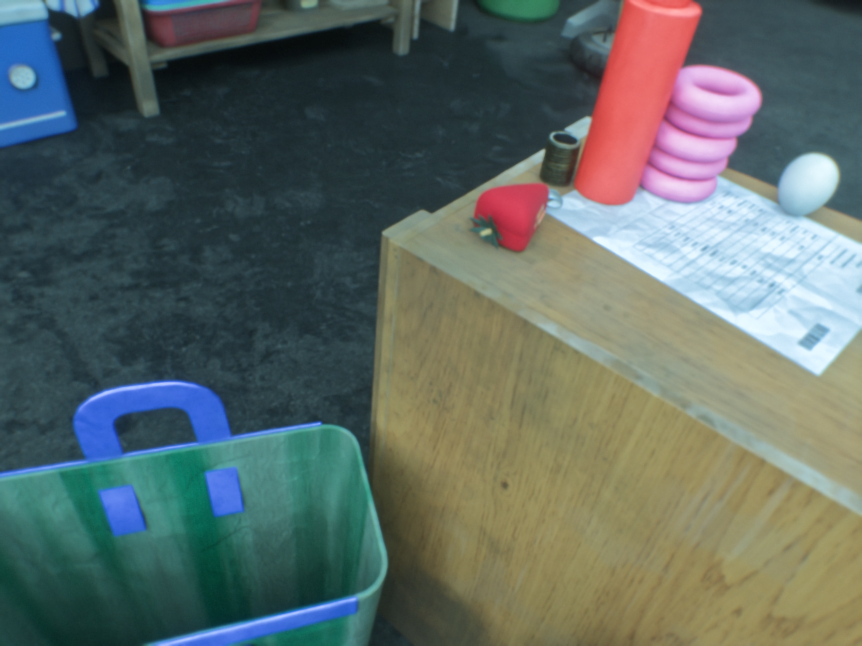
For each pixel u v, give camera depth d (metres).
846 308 0.478
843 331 0.457
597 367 0.412
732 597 0.433
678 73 0.490
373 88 2.211
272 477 0.620
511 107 2.210
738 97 0.505
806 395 0.405
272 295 1.359
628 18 0.466
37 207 1.505
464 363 0.498
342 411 1.146
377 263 1.478
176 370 1.177
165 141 1.795
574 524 0.506
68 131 1.781
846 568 0.363
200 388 0.517
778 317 0.461
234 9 1.927
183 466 0.575
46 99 1.687
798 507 0.365
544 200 0.499
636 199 0.568
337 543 0.710
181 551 0.654
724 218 0.558
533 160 0.603
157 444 1.055
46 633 0.656
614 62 0.489
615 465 0.444
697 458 0.395
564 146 0.543
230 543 0.669
